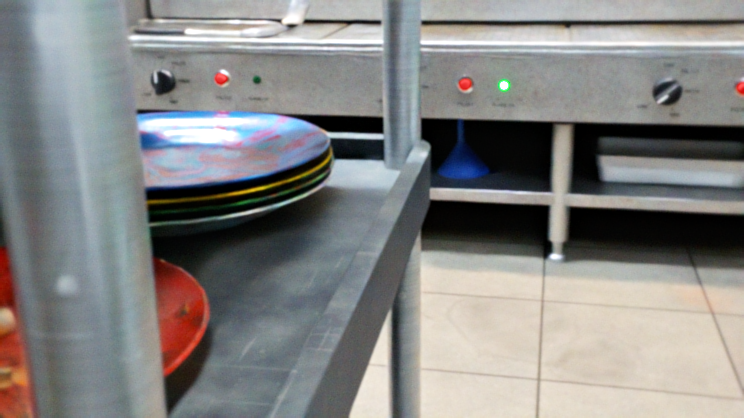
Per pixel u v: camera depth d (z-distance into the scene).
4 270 0.407
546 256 1.854
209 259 0.458
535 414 1.265
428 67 1.697
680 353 1.438
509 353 1.442
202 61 1.787
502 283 1.719
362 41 1.707
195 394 0.327
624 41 1.676
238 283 0.427
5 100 0.158
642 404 1.290
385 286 0.434
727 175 1.768
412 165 0.562
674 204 1.724
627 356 1.429
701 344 1.468
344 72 1.734
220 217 0.456
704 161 1.766
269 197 0.469
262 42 1.747
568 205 1.767
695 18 1.900
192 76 1.801
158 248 0.475
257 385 0.333
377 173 0.611
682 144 1.914
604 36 1.753
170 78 1.797
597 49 1.621
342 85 1.743
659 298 1.644
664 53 1.600
